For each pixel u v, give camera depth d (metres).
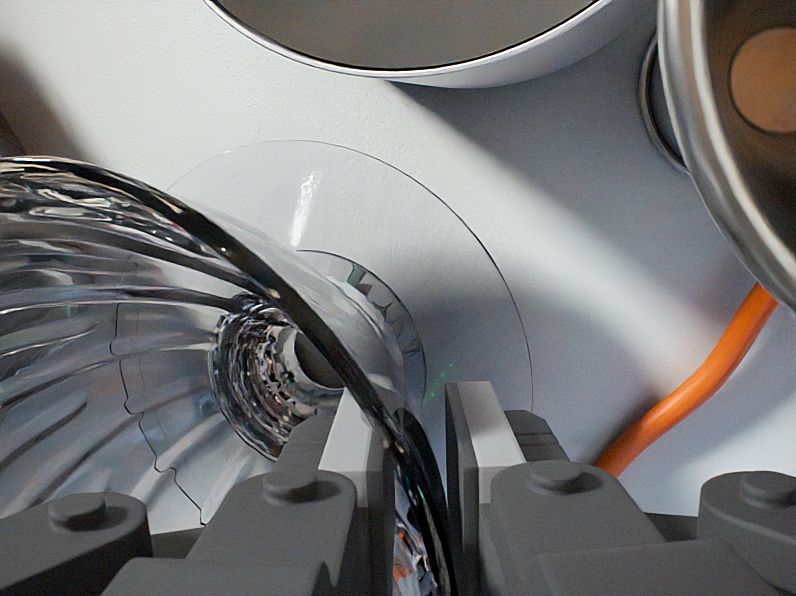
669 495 0.169
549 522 0.054
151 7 0.177
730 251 0.149
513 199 0.162
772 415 0.156
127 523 0.054
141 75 0.183
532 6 0.103
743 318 0.141
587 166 0.154
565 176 0.157
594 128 0.152
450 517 0.098
